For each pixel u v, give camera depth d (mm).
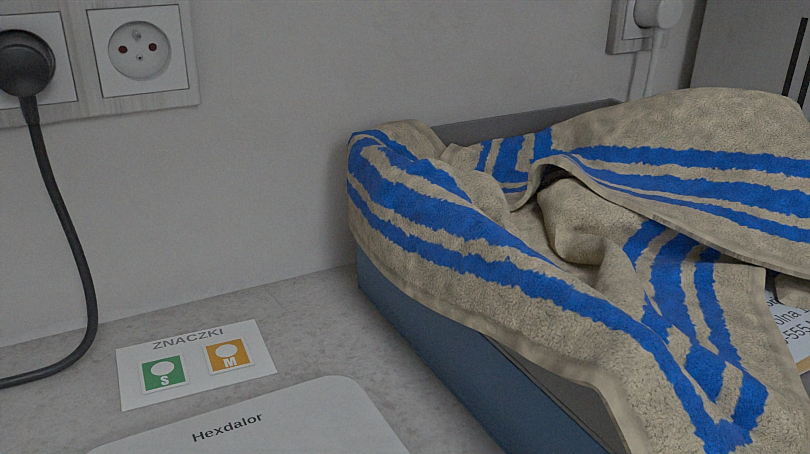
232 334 507
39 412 432
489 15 578
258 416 405
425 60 567
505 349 381
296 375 468
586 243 434
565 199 464
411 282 428
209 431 393
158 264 529
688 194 472
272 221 561
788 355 364
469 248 375
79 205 484
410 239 425
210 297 555
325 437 391
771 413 312
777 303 418
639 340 282
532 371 361
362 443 387
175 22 453
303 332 513
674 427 265
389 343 502
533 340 323
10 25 410
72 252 455
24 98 411
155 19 446
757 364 356
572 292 315
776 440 310
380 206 449
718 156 478
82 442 410
